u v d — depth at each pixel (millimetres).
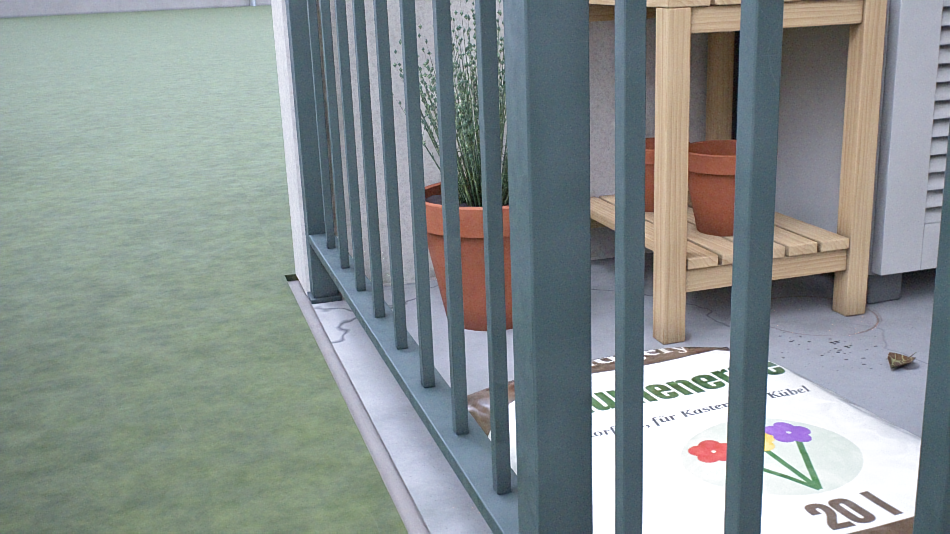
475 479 832
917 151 1470
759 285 416
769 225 410
